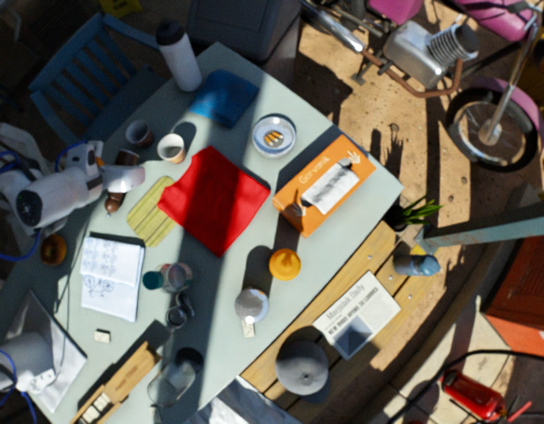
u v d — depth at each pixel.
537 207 0.628
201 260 0.642
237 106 0.675
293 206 0.582
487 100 1.015
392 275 0.930
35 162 0.430
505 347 1.148
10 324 0.614
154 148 0.683
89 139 1.068
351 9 1.194
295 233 0.649
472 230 0.954
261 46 0.808
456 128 1.346
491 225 0.840
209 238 0.637
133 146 0.685
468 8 0.678
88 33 0.764
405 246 0.944
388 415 1.119
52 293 0.630
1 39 1.197
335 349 0.897
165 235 0.649
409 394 1.133
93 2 1.628
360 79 1.518
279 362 0.849
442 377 1.134
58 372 0.587
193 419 0.851
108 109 1.053
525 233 0.691
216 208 0.650
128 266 0.625
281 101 0.698
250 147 0.680
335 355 0.894
